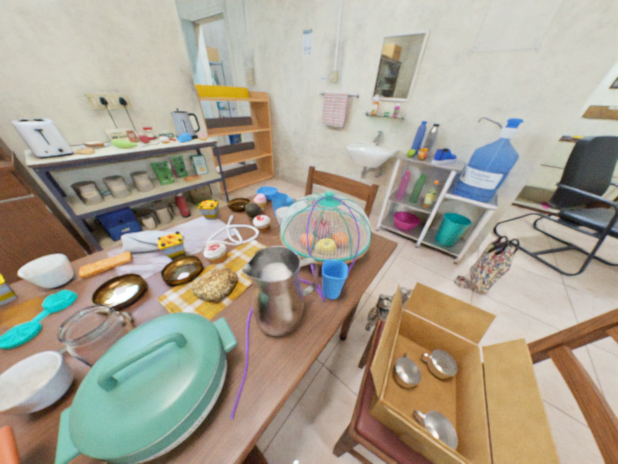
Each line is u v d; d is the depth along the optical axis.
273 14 2.187
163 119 1.807
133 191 1.656
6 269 1.195
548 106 1.292
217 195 2.520
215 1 2.604
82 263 0.603
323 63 2.074
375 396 0.545
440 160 1.555
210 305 0.504
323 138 2.464
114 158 1.355
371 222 2.314
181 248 0.620
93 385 0.274
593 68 1.137
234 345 0.364
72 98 1.379
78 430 0.243
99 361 0.303
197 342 0.327
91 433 0.239
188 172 2.084
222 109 4.011
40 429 0.314
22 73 1.203
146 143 1.596
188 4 2.934
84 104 1.429
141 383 0.275
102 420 0.246
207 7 2.715
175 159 1.875
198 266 0.574
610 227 1.464
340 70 1.999
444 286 1.564
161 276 0.542
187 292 0.532
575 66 1.170
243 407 0.347
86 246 1.598
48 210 1.229
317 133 2.487
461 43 1.412
